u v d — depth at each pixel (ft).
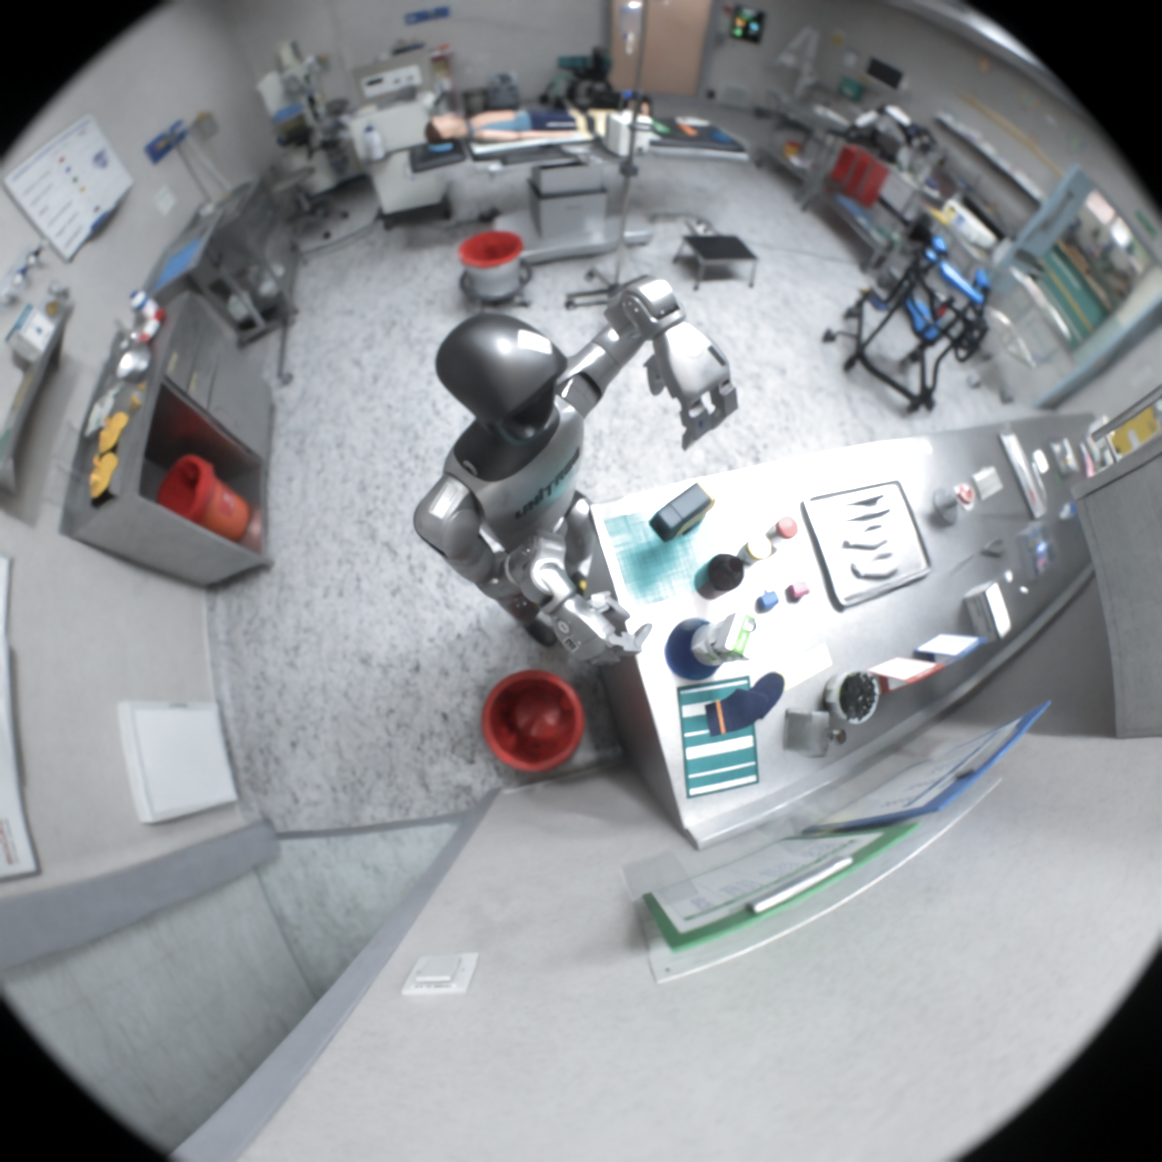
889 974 0.579
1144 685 0.485
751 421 6.043
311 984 3.787
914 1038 0.323
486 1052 0.739
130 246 2.900
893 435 6.062
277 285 5.972
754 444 5.947
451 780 4.911
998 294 6.602
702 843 1.896
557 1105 0.501
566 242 6.551
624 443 5.933
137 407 2.881
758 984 0.803
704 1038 0.655
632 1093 0.510
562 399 1.897
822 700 2.273
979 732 1.555
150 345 3.186
